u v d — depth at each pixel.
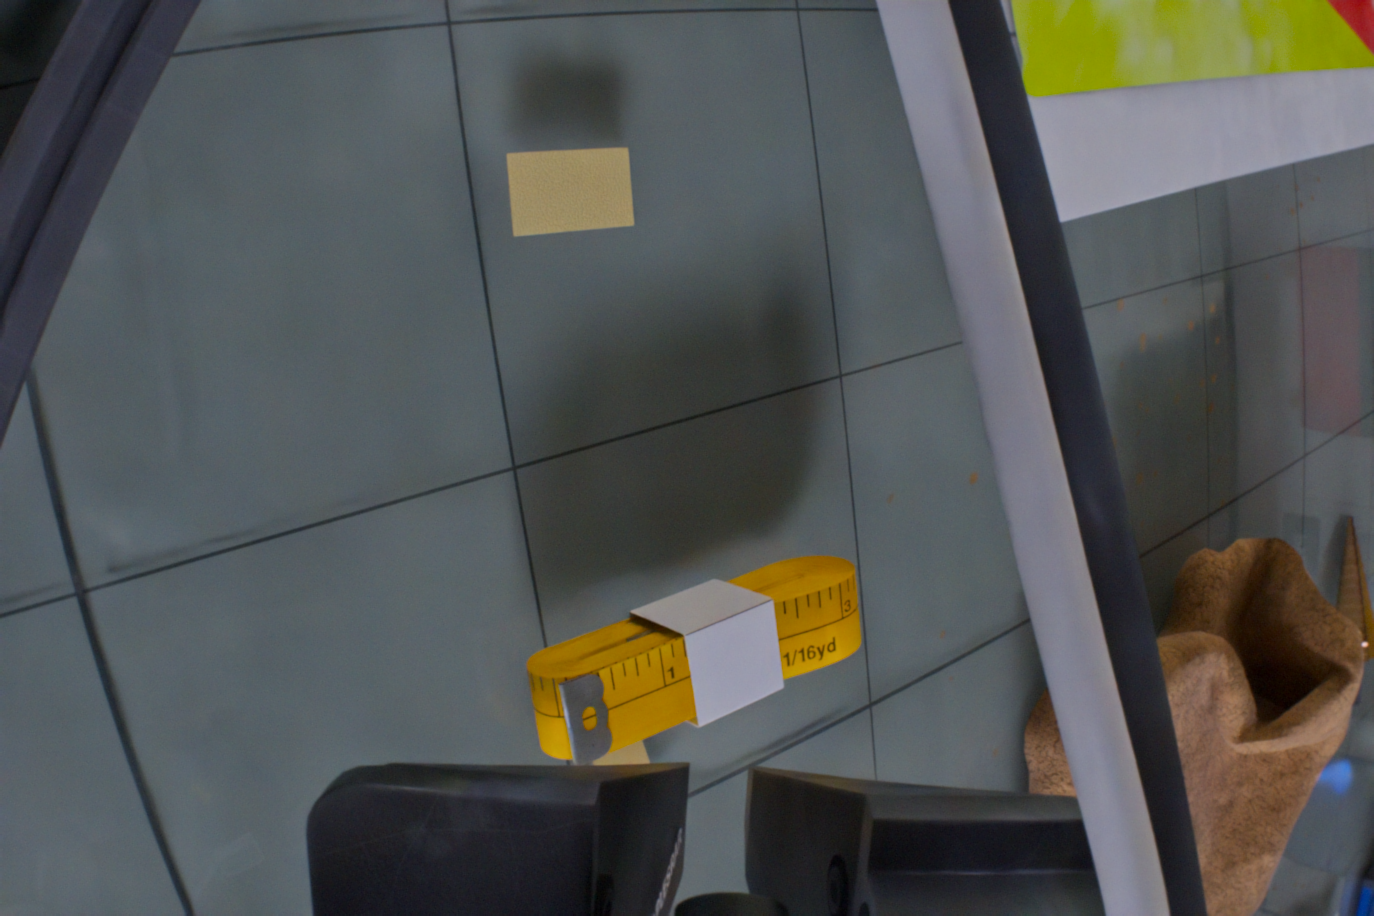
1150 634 0.090
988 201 0.083
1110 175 0.364
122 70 0.172
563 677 0.241
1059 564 0.084
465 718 0.261
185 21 0.177
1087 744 0.085
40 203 0.169
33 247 0.168
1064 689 0.086
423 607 0.252
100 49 0.169
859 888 0.111
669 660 0.253
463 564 0.257
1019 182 0.087
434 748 0.257
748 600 0.269
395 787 0.107
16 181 0.163
